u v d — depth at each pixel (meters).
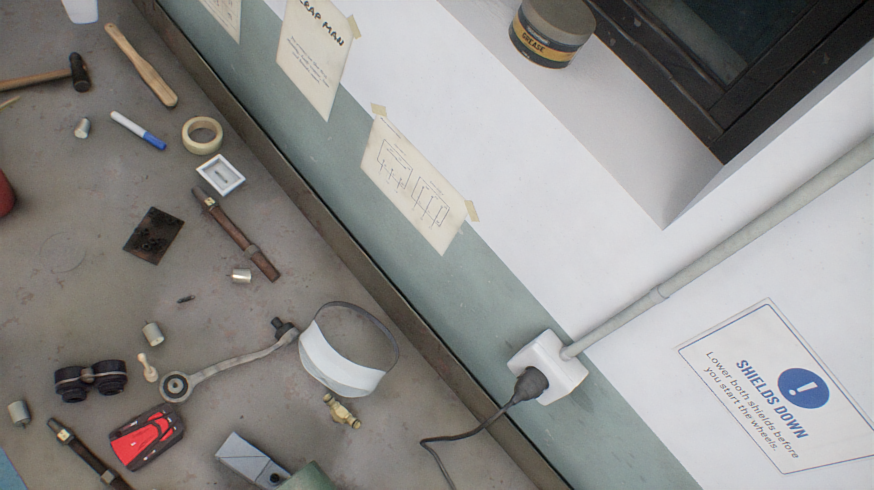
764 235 0.489
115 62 1.106
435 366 1.027
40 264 0.883
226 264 0.999
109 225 0.955
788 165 0.440
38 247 0.894
